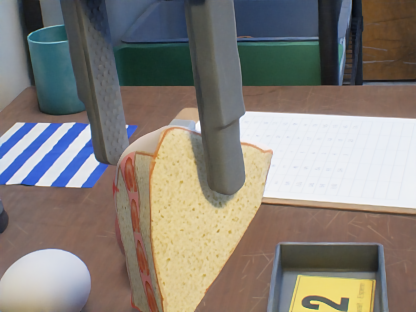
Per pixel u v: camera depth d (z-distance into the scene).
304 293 0.706
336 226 0.813
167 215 0.413
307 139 0.989
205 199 0.418
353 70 1.690
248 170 0.425
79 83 0.439
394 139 0.971
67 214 0.876
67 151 1.019
